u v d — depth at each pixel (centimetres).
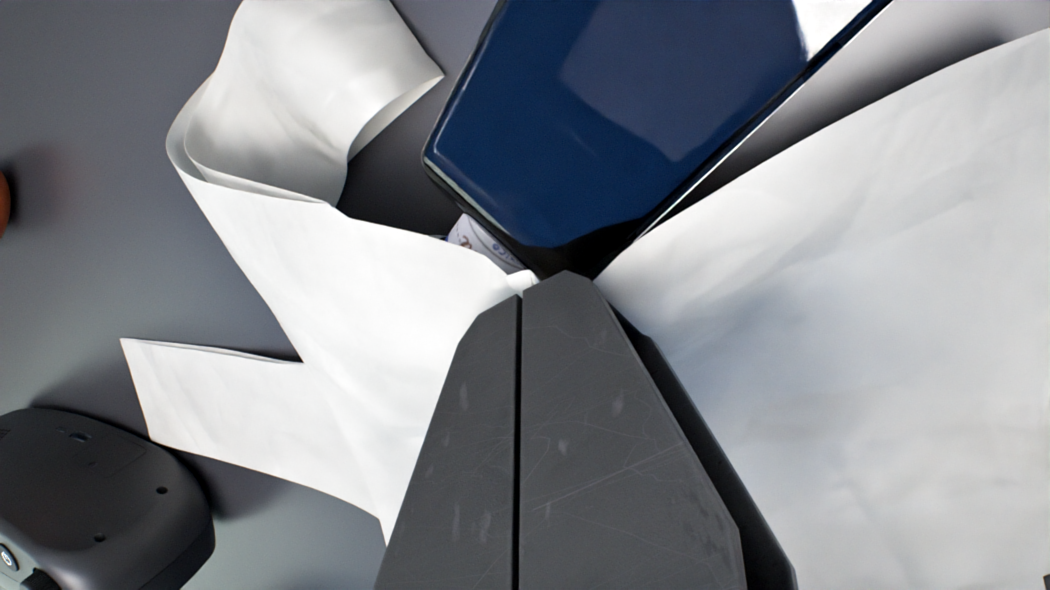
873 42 16.5
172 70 24.3
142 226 27.4
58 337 32.5
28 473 27.9
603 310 12.5
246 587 33.4
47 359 33.6
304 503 29.3
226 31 22.9
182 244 26.9
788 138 18.1
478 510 11.8
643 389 11.1
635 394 11.1
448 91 20.9
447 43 20.4
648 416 10.7
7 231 31.5
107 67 25.5
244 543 32.0
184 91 24.4
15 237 31.4
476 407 13.2
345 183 23.2
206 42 23.4
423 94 21.2
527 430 12.1
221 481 31.0
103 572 24.6
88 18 25.1
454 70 20.6
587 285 13.1
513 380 13.0
